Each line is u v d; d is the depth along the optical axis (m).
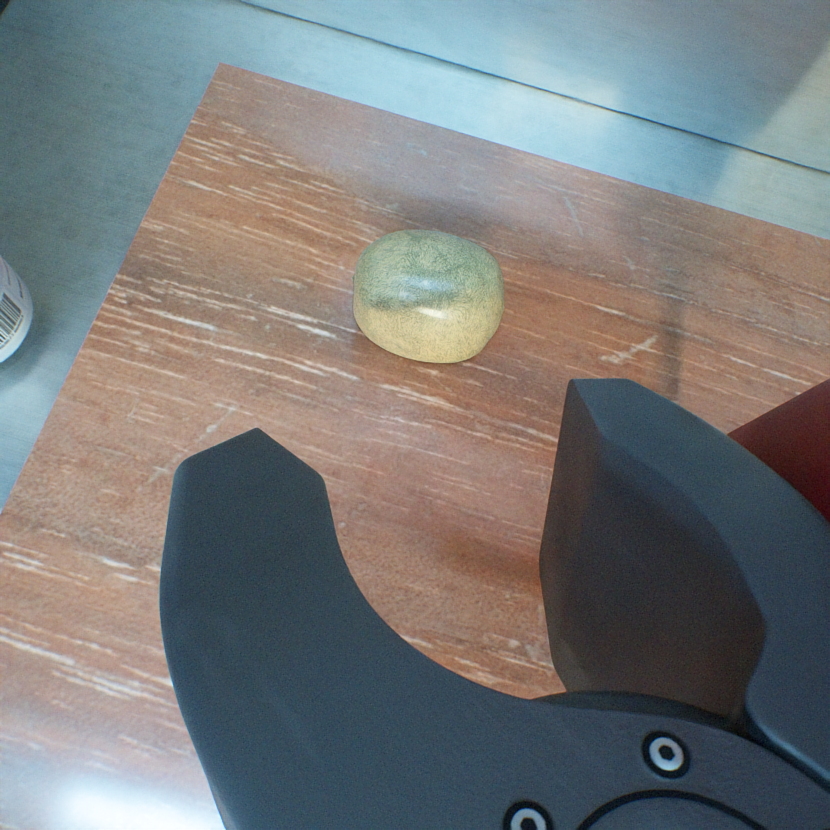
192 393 0.238
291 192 0.267
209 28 0.292
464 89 0.294
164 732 0.205
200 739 0.075
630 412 0.128
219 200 0.263
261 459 0.119
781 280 0.275
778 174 0.295
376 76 0.292
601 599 0.136
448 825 0.067
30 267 0.250
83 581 0.216
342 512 0.230
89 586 0.216
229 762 0.072
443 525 0.232
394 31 0.289
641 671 0.128
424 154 0.279
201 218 0.260
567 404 0.147
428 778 0.070
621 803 0.068
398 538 0.229
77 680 0.207
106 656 0.210
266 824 0.067
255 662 0.081
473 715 0.076
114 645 0.211
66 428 0.231
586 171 0.283
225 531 0.103
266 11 0.297
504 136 0.288
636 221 0.278
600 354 0.258
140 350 0.242
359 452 0.237
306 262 0.258
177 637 0.086
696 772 0.071
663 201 0.282
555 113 0.294
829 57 0.249
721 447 0.116
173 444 0.232
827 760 0.072
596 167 0.287
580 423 0.136
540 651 0.222
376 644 0.083
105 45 0.284
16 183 0.260
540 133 0.290
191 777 0.202
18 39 0.281
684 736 0.074
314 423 0.239
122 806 0.198
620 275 0.269
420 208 0.270
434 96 0.291
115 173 0.266
